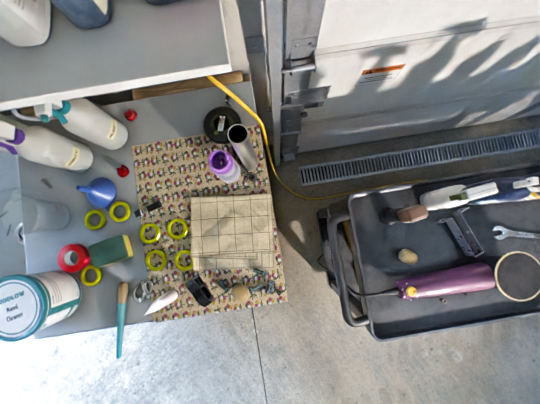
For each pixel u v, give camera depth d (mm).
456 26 688
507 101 1334
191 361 1588
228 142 780
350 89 943
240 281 760
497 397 1552
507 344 1577
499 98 1272
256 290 758
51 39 370
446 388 1560
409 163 1676
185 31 369
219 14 371
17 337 624
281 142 1484
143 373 1585
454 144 1683
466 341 1581
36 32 351
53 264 771
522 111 1546
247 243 765
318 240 1641
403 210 669
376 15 604
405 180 1666
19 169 796
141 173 790
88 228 779
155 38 369
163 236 773
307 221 1651
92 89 368
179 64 365
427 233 827
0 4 303
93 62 367
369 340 1588
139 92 813
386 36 684
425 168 1671
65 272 756
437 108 1273
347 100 1029
